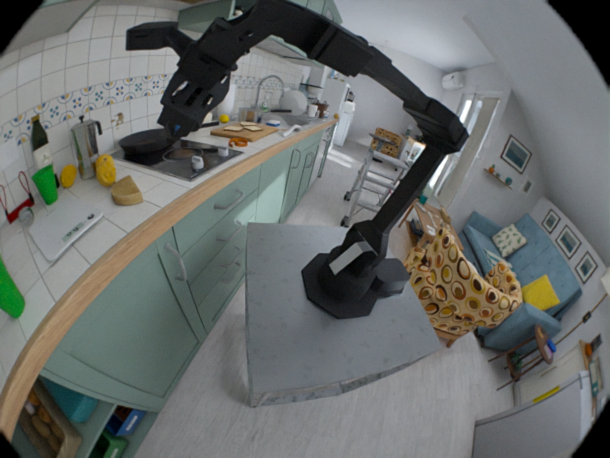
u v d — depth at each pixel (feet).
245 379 2.982
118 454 1.030
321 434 2.447
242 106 4.537
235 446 2.081
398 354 1.307
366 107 15.735
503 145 4.649
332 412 2.766
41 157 0.851
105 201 1.230
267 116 4.007
